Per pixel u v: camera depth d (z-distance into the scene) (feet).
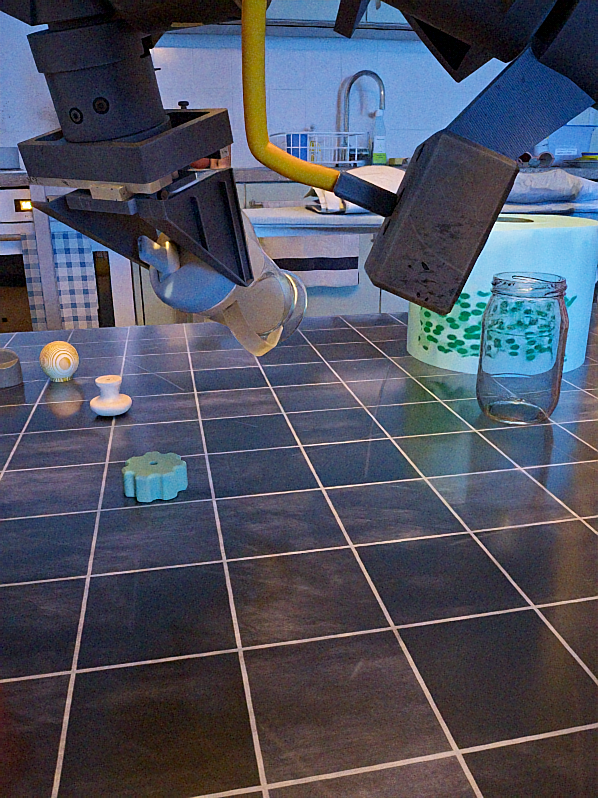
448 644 1.033
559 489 1.519
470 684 0.953
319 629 1.070
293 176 0.623
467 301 2.283
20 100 8.345
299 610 1.117
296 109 9.039
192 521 1.398
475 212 0.545
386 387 2.217
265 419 1.949
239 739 0.864
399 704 0.919
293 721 0.892
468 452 1.718
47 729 0.879
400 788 0.792
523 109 0.548
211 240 1.271
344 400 2.099
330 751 0.845
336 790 0.791
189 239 1.164
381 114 8.918
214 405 2.065
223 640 1.047
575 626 1.069
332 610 1.116
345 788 0.793
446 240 0.552
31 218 7.098
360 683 0.957
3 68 8.190
